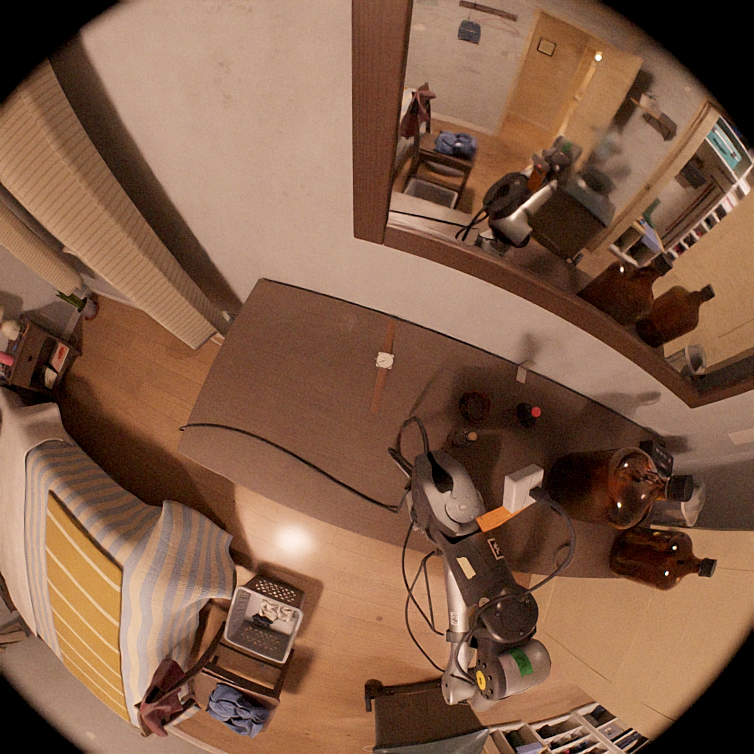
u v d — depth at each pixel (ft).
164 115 0.681
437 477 1.227
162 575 2.252
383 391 1.948
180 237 1.871
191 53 0.354
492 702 0.539
